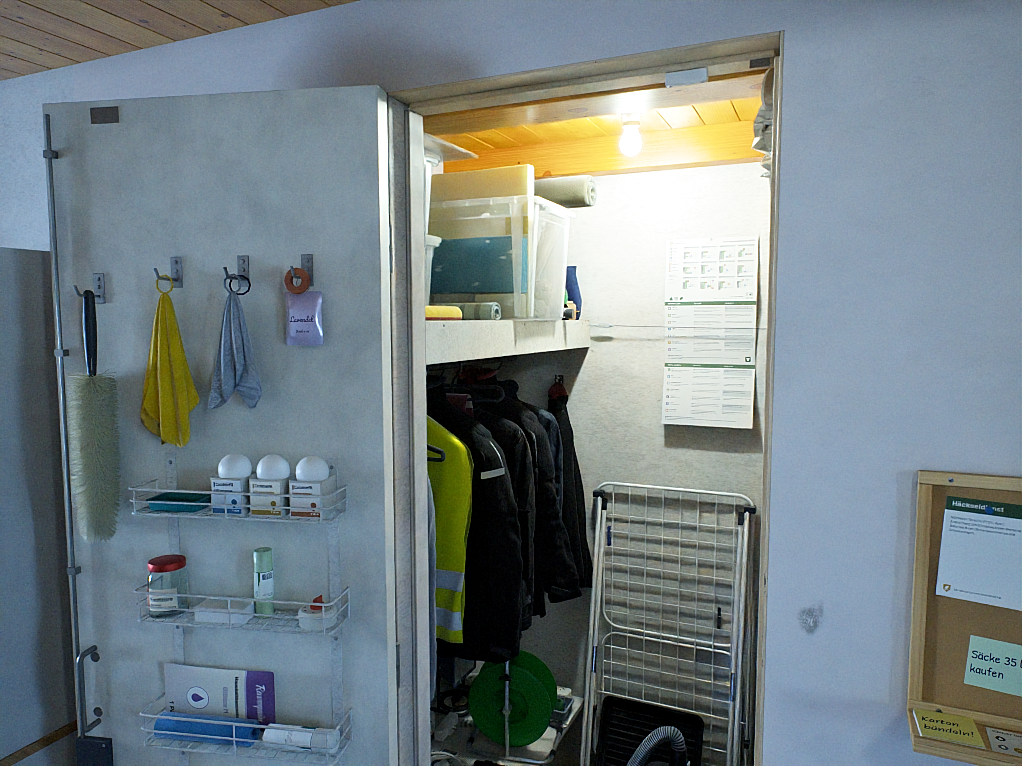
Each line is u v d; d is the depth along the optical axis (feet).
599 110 5.659
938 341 3.393
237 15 4.757
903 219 3.412
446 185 6.983
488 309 6.156
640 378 8.238
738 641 7.978
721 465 7.942
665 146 7.654
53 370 5.418
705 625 8.159
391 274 4.624
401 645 4.885
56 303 4.681
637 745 8.332
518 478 6.891
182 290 4.578
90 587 4.877
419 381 4.906
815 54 3.509
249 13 4.727
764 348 7.658
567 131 7.706
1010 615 3.334
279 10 4.694
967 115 3.274
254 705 4.668
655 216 8.020
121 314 4.662
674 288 7.950
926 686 3.502
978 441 3.359
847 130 3.479
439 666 8.512
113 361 4.701
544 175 8.241
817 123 3.530
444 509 6.013
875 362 3.510
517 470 6.872
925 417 3.440
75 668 4.952
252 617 4.540
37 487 5.338
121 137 4.554
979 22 3.228
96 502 4.552
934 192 3.351
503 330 6.223
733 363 7.798
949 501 3.396
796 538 3.726
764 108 4.520
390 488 4.584
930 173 3.352
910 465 3.483
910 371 3.451
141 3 4.575
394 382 4.698
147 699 4.881
